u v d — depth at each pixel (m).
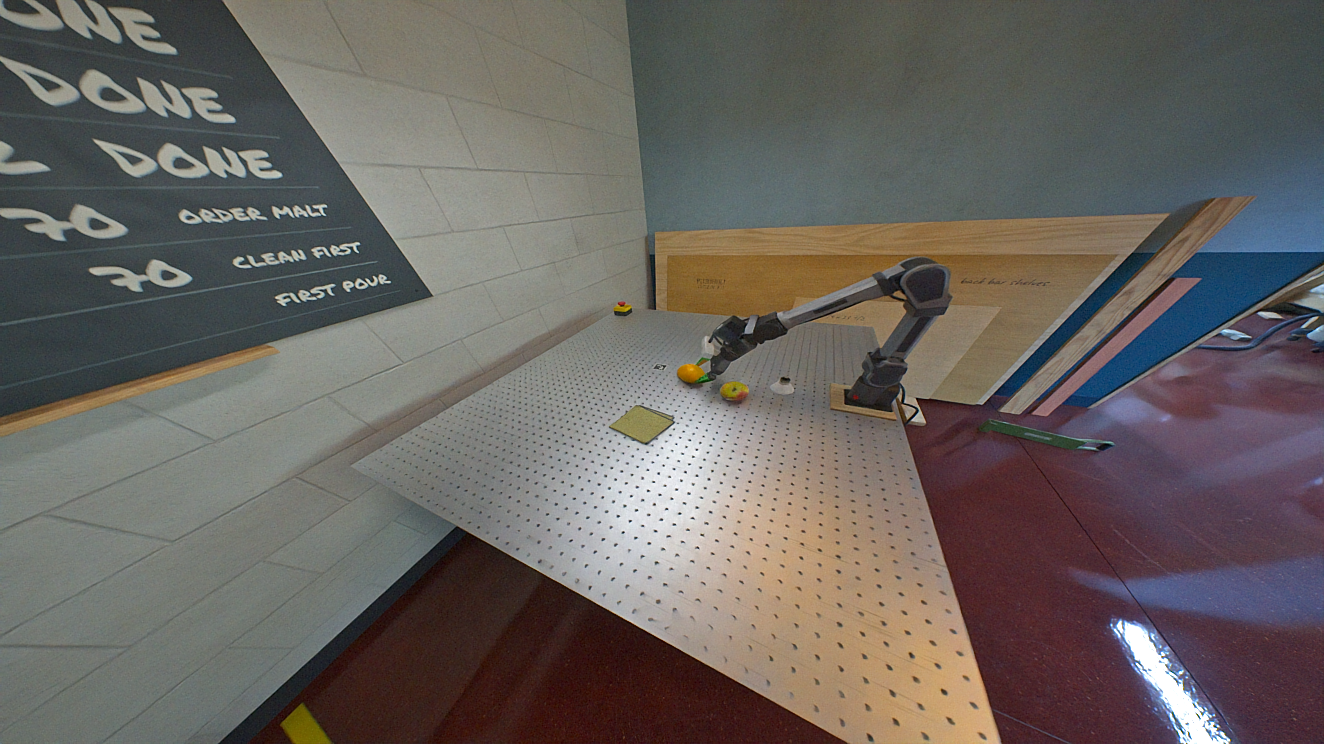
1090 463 1.383
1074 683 0.800
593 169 1.390
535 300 1.295
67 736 0.566
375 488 0.929
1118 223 1.152
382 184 0.750
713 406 0.789
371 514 0.940
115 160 0.457
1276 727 0.716
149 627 0.617
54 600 0.518
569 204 1.318
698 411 0.775
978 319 1.488
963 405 1.793
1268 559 1.010
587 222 1.452
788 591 0.414
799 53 1.199
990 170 1.221
